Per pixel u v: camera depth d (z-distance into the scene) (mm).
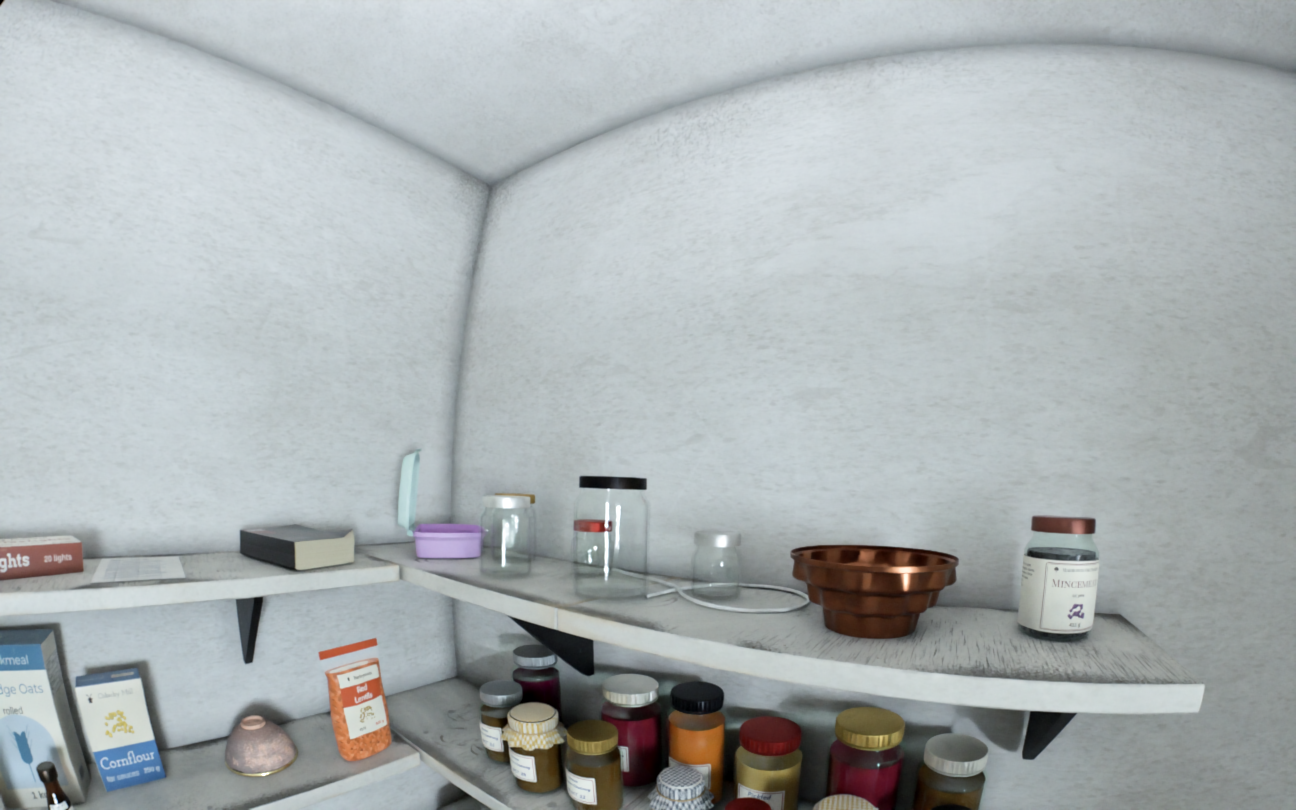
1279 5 213
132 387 350
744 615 498
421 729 675
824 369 618
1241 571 403
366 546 728
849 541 602
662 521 710
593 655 736
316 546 508
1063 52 467
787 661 378
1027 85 496
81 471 281
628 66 618
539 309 832
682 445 699
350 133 598
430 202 799
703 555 683
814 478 621
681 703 583
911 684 339
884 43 551
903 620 425
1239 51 327
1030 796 494
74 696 232
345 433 706
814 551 523
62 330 228
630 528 733
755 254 659
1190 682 256
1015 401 524
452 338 906
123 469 345
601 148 793
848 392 605
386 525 790
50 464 232
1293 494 373
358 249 679
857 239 601
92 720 223
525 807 533
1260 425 394
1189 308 430
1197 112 393
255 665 532
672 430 706
